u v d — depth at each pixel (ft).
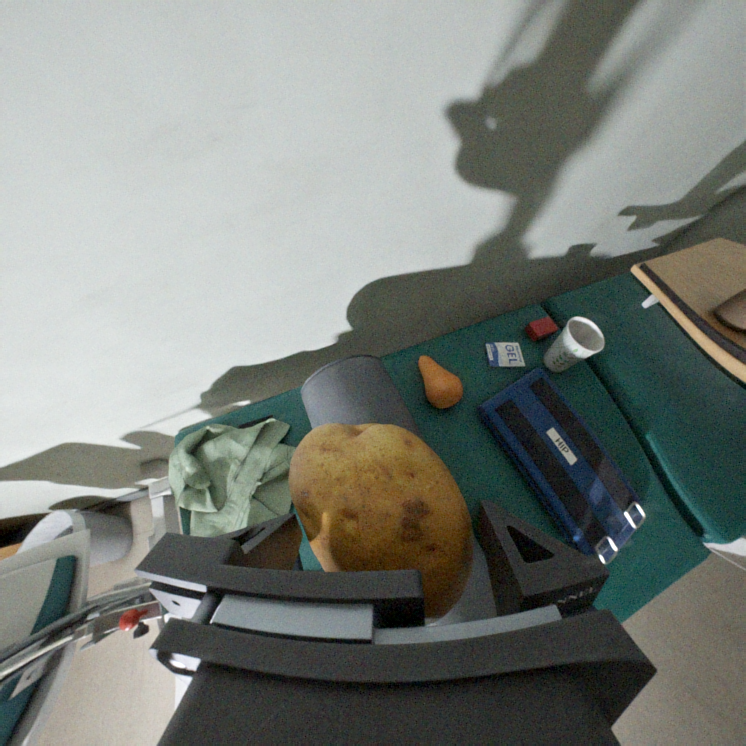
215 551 0.211
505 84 0.695
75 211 0.587
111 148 0.515
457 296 1.926
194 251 0.921
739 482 1.121
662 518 1.083
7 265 0.612
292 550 0.335
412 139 0.840
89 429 1.534
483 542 0.330
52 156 0.485
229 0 0.409
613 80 0.769
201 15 0.411
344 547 0.278
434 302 1.887
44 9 0.379
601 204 1.459
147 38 0.412
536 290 2.310
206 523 1.242
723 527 1.029
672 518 1.074
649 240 2.193
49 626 1.087
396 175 0.960
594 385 1.512
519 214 1.365
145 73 0.441
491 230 1.420
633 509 1.050
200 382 1.655
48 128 0.455
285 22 0.449
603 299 1.856
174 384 1.559
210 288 1.100
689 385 1.437
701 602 2.192
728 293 1.030
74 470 1.913
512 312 1.831
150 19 0.400
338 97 0.641
